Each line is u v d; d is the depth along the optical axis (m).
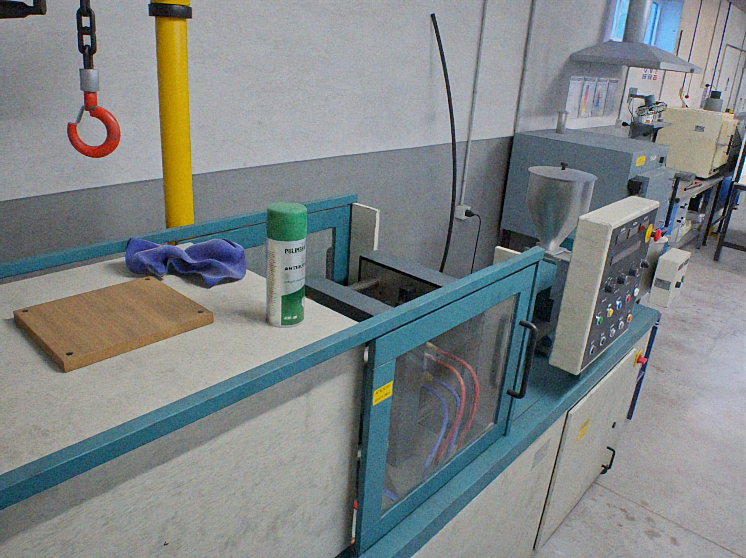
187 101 1.325
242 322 0.961
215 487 0.819
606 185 3.204
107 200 1.786
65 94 1.597
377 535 1.161
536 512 1.949
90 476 0.655
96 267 1.135
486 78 3.205
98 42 1.621
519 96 3.544
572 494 2.224
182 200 1.389
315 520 1.042
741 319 4.568
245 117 2.085
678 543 2.315
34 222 1.636
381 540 1.186
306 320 0.986
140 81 1.751
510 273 1.257
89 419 0.689
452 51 2.897
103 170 1.748
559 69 3.848
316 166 2.426
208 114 1.967
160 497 0.746
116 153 1.763
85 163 1.699
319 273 2.639
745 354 3.984
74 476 0.592
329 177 2.504
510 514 1.724
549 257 2.158
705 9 6.111
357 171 2.629
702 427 3.113
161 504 0.751
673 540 2.329
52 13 1.506
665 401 3.344
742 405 3.348
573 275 1.572
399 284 1.592
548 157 3.396
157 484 0.736
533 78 3.612
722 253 6.271
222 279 1.125
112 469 0.676
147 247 1.133
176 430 0.734
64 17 1.532
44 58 1.526
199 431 0.765
